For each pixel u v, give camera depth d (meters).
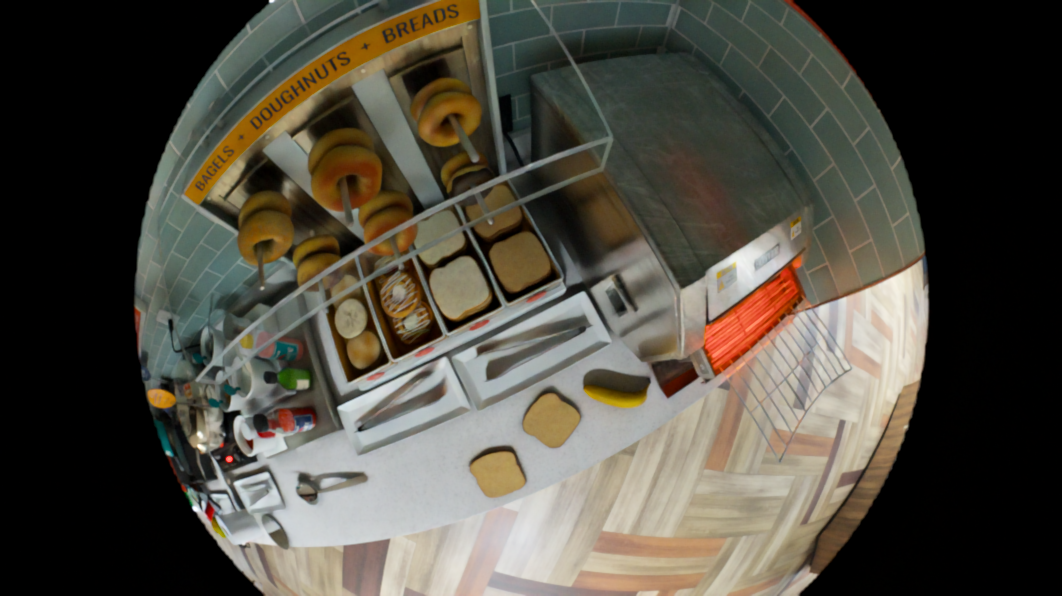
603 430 0.673
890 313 1.559
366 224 0.496
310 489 0.619
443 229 0.656
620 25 0.469
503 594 1.261
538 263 0.639
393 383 0.679
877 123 0.128
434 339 0.666
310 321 0.727
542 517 1.386
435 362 0.687
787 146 0.420
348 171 0.340
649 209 0.363
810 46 0.184
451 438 0.671
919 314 1.511
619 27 0.475
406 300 0.644
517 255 0.643
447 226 0.658
